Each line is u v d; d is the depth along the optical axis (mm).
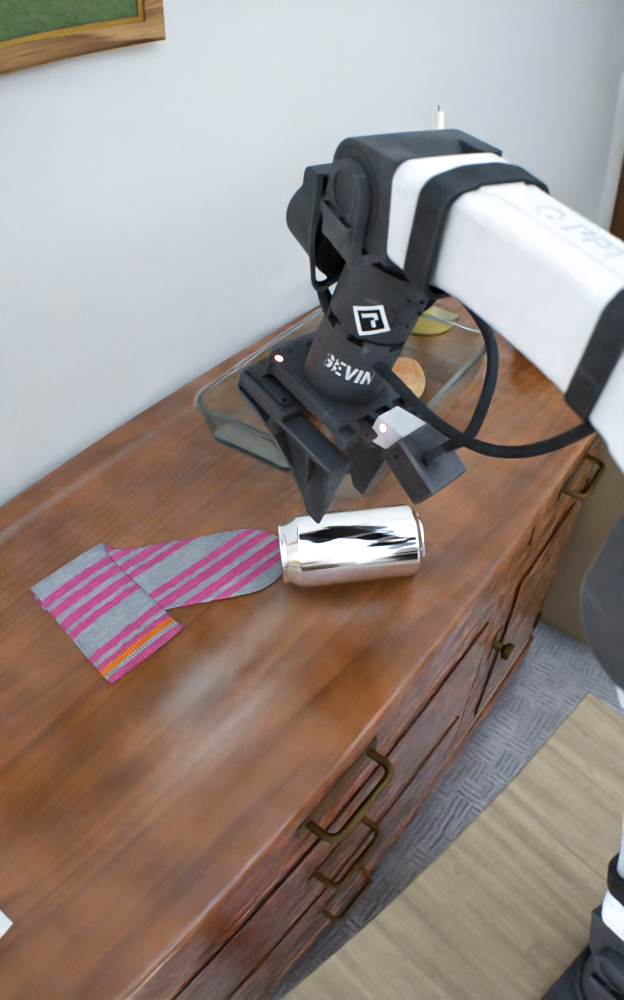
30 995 315
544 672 1438
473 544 606
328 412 411
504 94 1196
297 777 441
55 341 657
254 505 652
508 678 1325
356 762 546
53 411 696
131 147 616
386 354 392
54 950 340
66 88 521
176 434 744
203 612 554
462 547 604
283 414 421
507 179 251
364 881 1054
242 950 576
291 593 568
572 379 220
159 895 374
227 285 836
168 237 718
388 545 533
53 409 695
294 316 984
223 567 589
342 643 528
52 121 529
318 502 466
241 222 801
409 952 402
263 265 874
